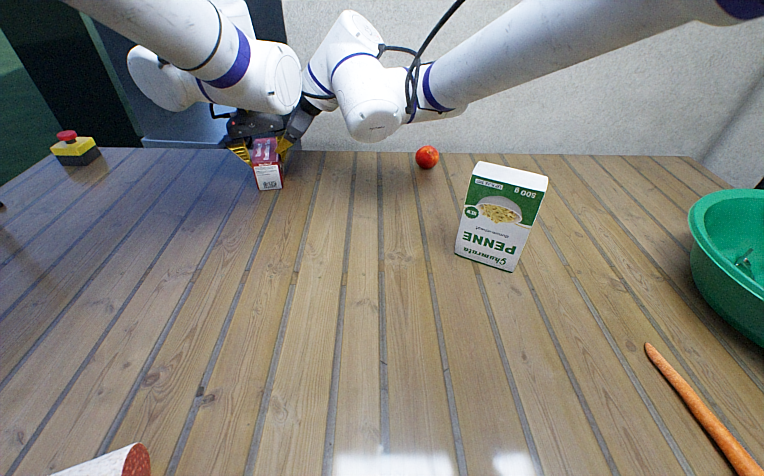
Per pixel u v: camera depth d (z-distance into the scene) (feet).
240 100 1.665
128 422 1.448
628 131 3.454
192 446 1.386
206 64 1.358
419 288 2.047
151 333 1.774
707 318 1.930
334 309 1.916
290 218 2.530
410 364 1.677
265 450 1.381
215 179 2.912
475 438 1.433
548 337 1.812
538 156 3.370
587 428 1.473
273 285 2.038
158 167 3.040
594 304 1.987
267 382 1.593
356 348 1.736
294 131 2.404
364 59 1.942
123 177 2.902
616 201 2.802
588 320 1.900
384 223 2.512
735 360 1.735
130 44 6.056
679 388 1.574
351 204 2.683
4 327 1.780
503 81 1.424
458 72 1.591
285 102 1.698
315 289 2.023
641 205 2.767
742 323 1.734
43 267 2.104
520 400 1.557
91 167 3.013
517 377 1.640
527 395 1.575
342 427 1.453
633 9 0.877
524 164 3.240
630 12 0.887
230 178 2.930
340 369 1.649
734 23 0.777
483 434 1.445
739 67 3.079
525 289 2.061
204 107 7.693
